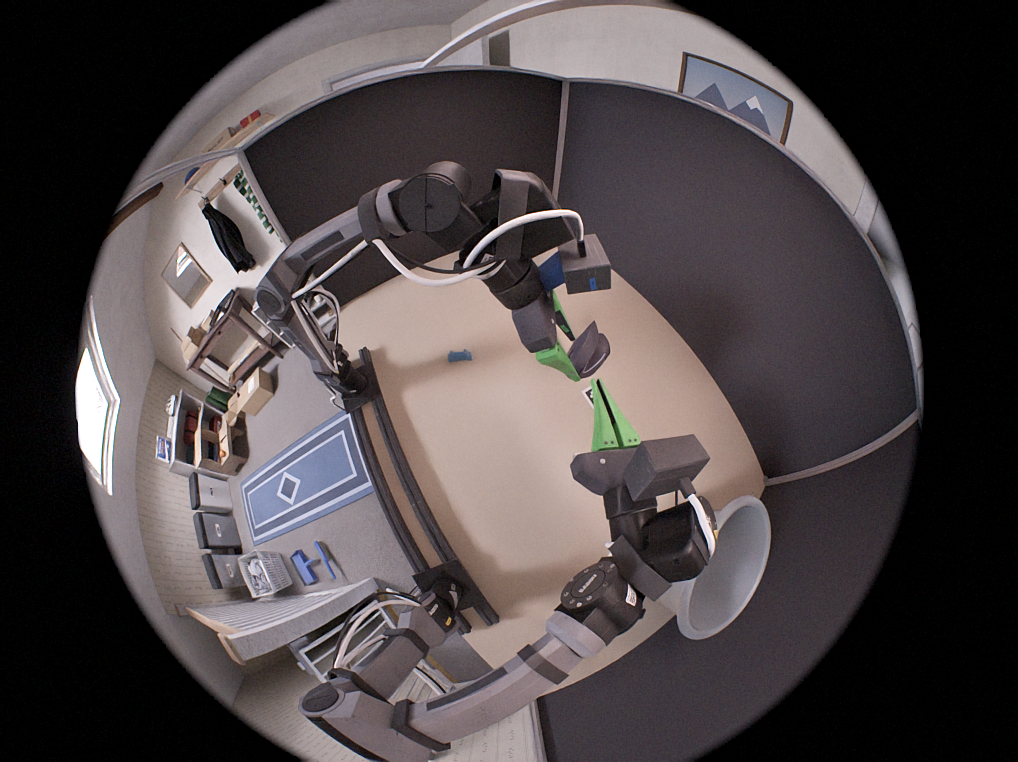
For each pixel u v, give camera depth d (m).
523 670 0.069
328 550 0.931
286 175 0.241
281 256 0.154
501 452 0.526
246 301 1.069
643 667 0.167
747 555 0.184
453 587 0.339
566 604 0.119
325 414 1.321
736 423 0.517
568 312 0.701
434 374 0.616
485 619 0.329
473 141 0.461
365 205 0.129
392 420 0.562
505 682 0.060
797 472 0.256
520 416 0.562
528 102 0.351
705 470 0.468
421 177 0.112
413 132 0.354
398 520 0.431
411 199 0.127
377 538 1.002
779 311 0.262
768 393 0.374
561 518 0.456
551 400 0.577
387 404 0.581
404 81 0.168
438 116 0.332
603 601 0.104
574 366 0.338
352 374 0.497
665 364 0.617
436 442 0.538
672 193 0.380
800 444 0.254
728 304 0.424
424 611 0.228
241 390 1.204
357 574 0.886
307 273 0.214
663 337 0.662
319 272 0.586
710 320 0.514
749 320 0.374
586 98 0.293
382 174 0.437
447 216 0.145
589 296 0.734
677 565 0.097
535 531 0.446
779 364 0.312
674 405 0.558
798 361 0.240
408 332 0.681
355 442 1.236
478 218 0.153
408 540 0.412
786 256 0.169
